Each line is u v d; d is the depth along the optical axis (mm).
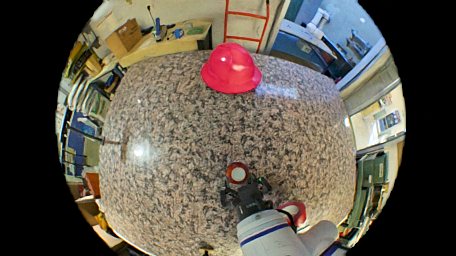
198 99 440
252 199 135
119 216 170
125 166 296
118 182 255
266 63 568
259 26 782
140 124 375
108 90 826
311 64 1986
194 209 286
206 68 482
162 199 281
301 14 1856
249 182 342
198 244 216
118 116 372
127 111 389
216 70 402
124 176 277
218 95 454
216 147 378
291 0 1456
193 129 393
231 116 424
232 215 289
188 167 343
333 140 429
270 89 493
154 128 378
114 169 273
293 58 1916
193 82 470
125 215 191
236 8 598
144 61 528
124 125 362
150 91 439
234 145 386
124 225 154
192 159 354
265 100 466
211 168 350
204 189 320
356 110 1312
